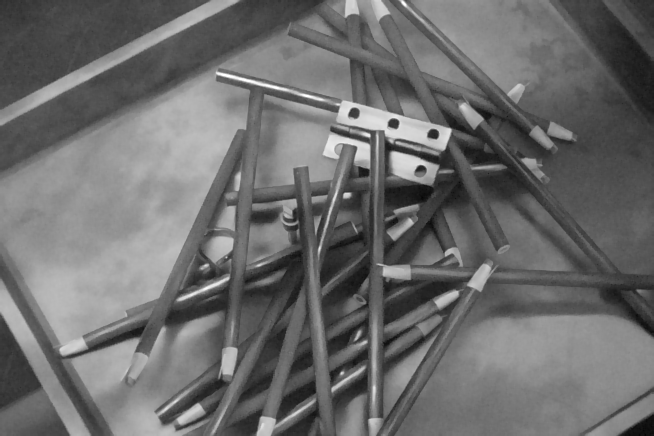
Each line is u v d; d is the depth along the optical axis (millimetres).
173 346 883
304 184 858
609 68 950
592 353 872
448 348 877
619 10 924
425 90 909
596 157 928
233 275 867
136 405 868
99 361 880
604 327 879
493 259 900
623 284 865
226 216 918
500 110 925
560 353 873
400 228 883
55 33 1177
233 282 865
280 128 944
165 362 879
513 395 863
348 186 897
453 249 895
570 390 863
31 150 932
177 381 873
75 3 1189
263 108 950
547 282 864
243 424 861
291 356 844
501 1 980
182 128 946
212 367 864
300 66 963
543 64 958
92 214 922
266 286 897
